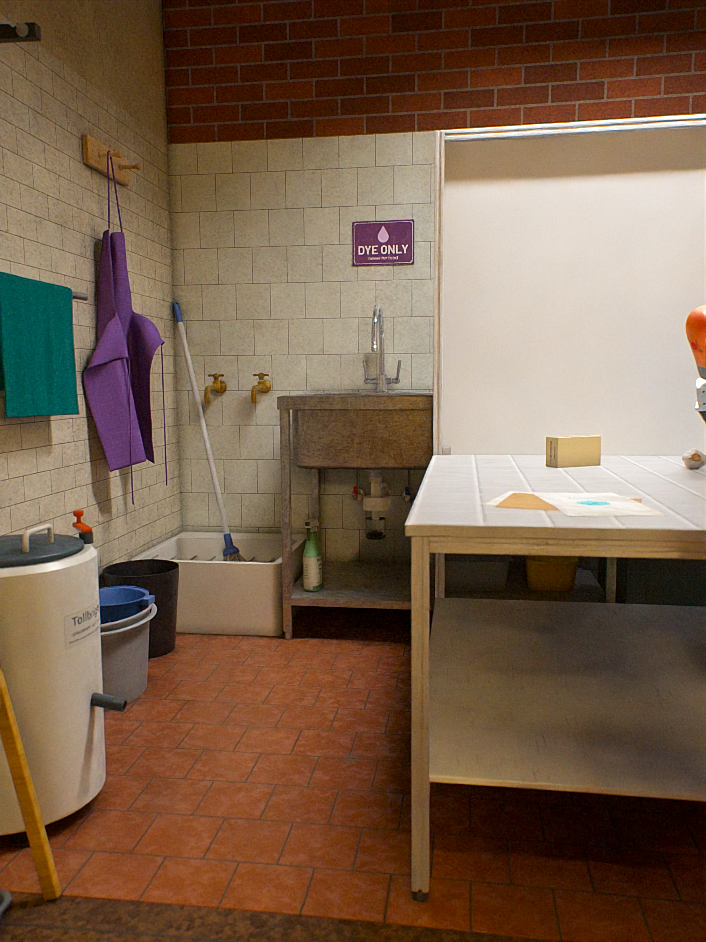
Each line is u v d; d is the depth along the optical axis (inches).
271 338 136.42
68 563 66.31
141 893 59.89
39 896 59.91
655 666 80.45
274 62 131.00
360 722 88.58
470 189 100.79
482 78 126.69
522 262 100.95
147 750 82.52
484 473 83.91
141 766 79.16
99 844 66.18
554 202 99.61
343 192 131.82
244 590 117.88
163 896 59.50
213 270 136.49
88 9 107.63
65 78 101.53
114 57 115.24
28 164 93.10
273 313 135.86
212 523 141.89
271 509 140.01
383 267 132.30
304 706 93.00
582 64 124.39
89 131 107.74
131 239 120.88
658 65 122.90
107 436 107.92
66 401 94.52
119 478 117.27
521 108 126.37
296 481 138.75
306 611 130.83
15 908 58.66
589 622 94.79
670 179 97.51
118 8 116.60
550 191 99.52
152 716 90.76
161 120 132.41
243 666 106.09
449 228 101.69
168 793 73.98
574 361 101.50
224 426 139.46
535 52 125.15
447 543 55.46
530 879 61.12
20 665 64.03
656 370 100.28
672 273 98.71
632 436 101.61
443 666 80.58
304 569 118.88
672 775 58.68
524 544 54.73
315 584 118.94
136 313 113.42
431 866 62.71
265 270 135.20
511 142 99.48
